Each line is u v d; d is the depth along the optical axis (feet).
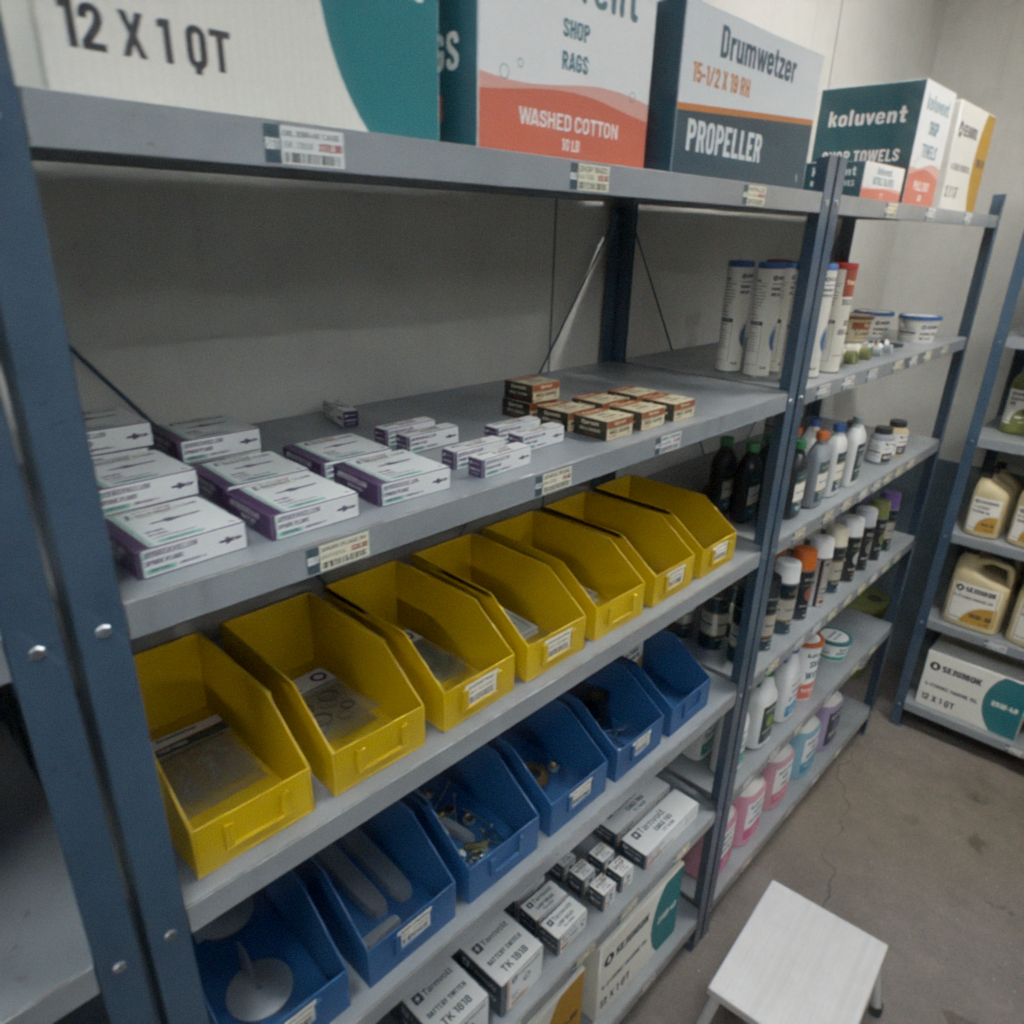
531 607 3.978
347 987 3.135
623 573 4.152
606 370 5.208
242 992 3.190
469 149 2.261
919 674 10.041
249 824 2.485
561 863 5.174
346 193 3.663
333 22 1.946
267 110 1.887
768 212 6.742
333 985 3.060
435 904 3.450
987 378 7.881
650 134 3.155
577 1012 5.205
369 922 3.558
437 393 4.345
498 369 4.810
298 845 2.572
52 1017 2.058
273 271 3.501
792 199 3.888
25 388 1.580
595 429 3.461
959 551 9.867
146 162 2.935
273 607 3.346
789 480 4.999
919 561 10.320
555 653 3.584
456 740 3.086
